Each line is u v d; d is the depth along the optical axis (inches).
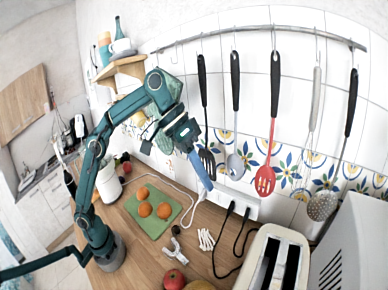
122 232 20.34
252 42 11.36
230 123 16.56
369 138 4.95
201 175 12.25
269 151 12.02
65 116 59.76
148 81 10.14
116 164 37.01
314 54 7.71
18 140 32.22
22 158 35.31
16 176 29.71
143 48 21.46
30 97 32.40
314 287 6.74
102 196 24.65
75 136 59.39
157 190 27.80
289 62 9.73
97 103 35.69
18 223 22.54
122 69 19.51
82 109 69.06
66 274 32.84
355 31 3.39
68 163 50.77
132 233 20.24
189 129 10.64
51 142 15.06
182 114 10.97
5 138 20.16
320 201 9.13
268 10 8.95
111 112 11.11
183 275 13.19
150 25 18.99
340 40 4.63
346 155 7.68
